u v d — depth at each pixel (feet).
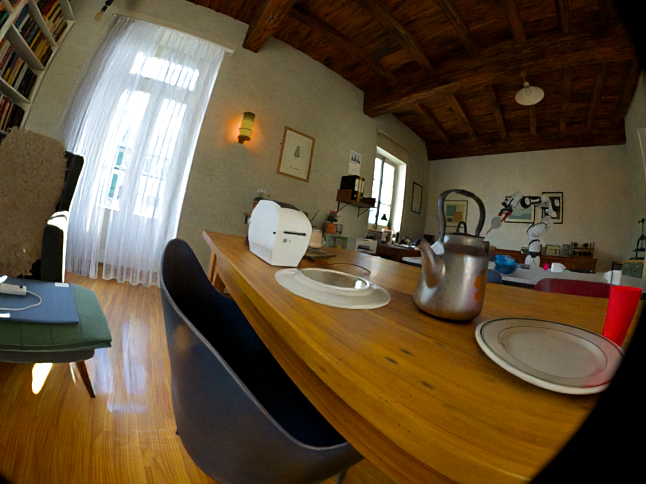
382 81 9.088
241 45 7.273
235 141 7.163
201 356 0.489
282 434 0.420
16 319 1.003
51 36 3.579
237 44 7.200
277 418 1.041
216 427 0.483
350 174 9.631
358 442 0.437
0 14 1.430
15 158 2.853
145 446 1.118
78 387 1.493
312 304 1.087
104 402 1.495
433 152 13.382
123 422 1.331
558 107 4.272
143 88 6.564
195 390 0.526
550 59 2.383
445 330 0.749
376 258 3.438
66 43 4.375
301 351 0.700
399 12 5.127
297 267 1.973
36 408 0.756
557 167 5.499
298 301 1.107
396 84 8.479
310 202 8.533
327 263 2.276
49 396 1.055
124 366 2.348
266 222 2.030
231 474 0.441
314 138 8.603
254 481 0.422
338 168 9.278
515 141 7.921
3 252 1.617
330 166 9.060
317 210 8.691
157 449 1.139
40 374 1.268
